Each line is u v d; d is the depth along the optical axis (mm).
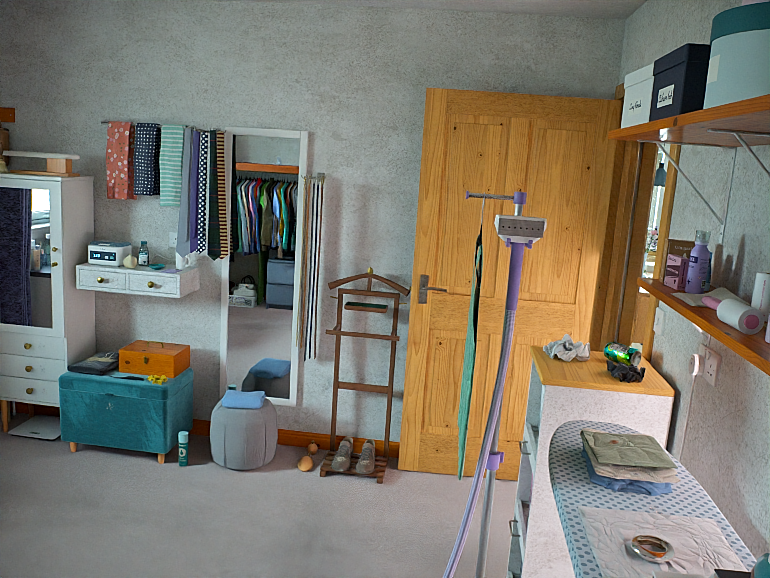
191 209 3440
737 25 1079
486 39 3292
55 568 2526
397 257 3540
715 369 1766
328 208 3534
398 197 3482
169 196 3529
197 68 3479
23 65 3583
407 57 3350
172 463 3467
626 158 3211
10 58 3584
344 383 3600
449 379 3457
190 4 3423
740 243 1697
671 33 2436
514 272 1621
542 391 2377
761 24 1041
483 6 3163
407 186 3467
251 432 3359
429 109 3213
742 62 1077
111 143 3527
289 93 3449
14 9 3532
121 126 3502
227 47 3442
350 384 3597
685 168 2173
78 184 3492
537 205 3261
